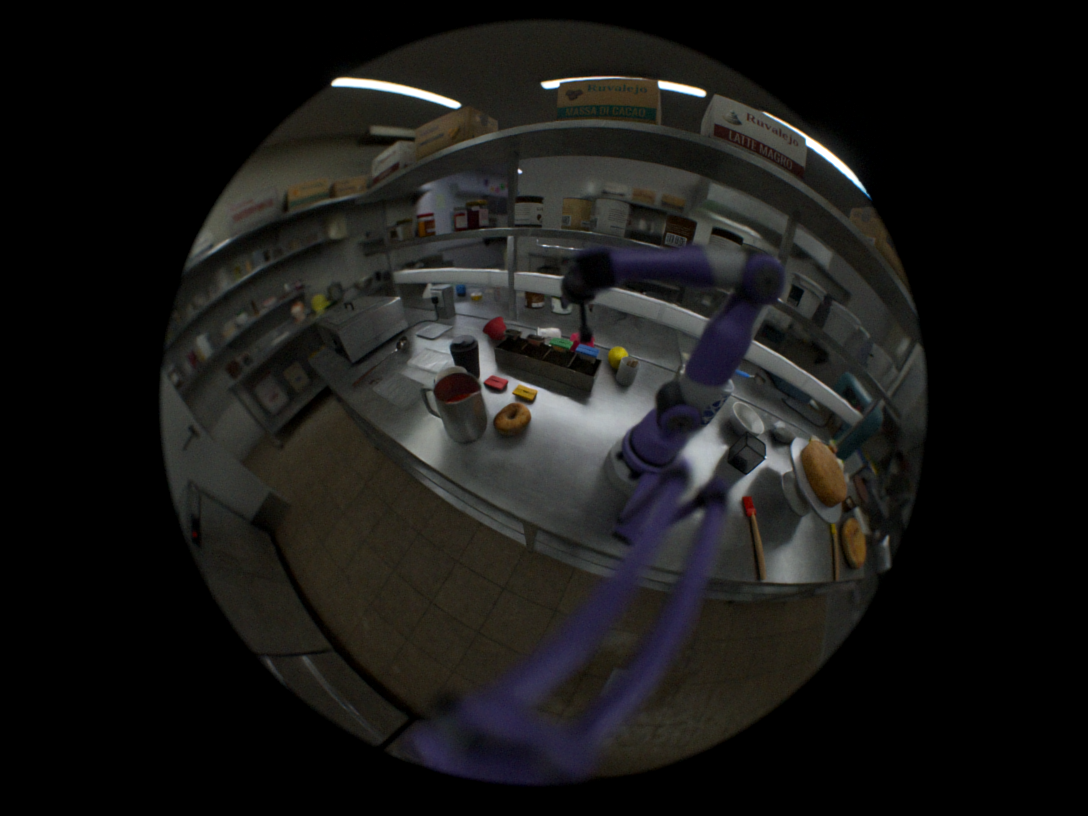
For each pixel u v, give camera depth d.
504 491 0.417
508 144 0.375
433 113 0.844
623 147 0.331
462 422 0.443
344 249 1.584
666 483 0.147
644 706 0.304
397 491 1.197
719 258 0.146
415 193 1.838
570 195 2.375
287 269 1.018
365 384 0.625
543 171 2.202
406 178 0.511
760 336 1.852
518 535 0.917
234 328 0.594
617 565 0.096
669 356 0.844
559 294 0.797
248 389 0.940
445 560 0.944
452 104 0.730
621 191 1.907
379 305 0.746
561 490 0.425
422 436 0.496
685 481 0.139
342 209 1.238
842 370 1.506
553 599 0.843
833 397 0.401
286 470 1.059
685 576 0.087
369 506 1.079
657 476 0.354
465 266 5.180
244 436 0.937
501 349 0.681
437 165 0.464
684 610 0.067
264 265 0.662
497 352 0.695
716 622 0.602
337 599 0.576
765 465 0.449
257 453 1.042
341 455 1.306
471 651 0.589
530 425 0.544
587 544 0.345
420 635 0.597
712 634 0.551
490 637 0.664
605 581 0.089
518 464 0.464
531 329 0.942
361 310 0.714
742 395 0.693
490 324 0.778
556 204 2.551
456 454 0.470
